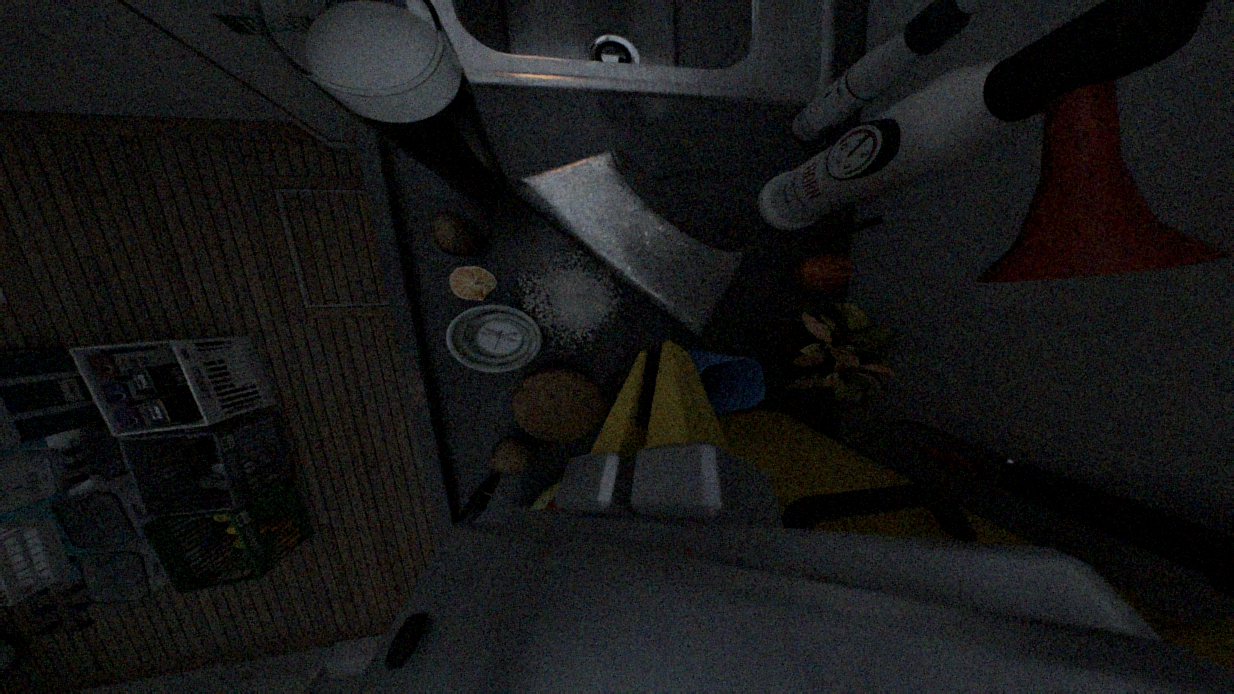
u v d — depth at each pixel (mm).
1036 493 185
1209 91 143
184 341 883
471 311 271
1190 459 156
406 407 1182
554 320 306
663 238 284
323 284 1067
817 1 287
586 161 265
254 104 885
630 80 275
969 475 249
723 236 297
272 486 1104
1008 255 165
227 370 977
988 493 238
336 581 1265
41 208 921
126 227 959
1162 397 162
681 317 300
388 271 263
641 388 68
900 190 282
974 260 234
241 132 959
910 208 275
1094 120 132
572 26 424
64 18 617
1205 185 146
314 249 1044
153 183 949
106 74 759
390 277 264
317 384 1121
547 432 273
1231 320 143
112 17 619
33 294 954
